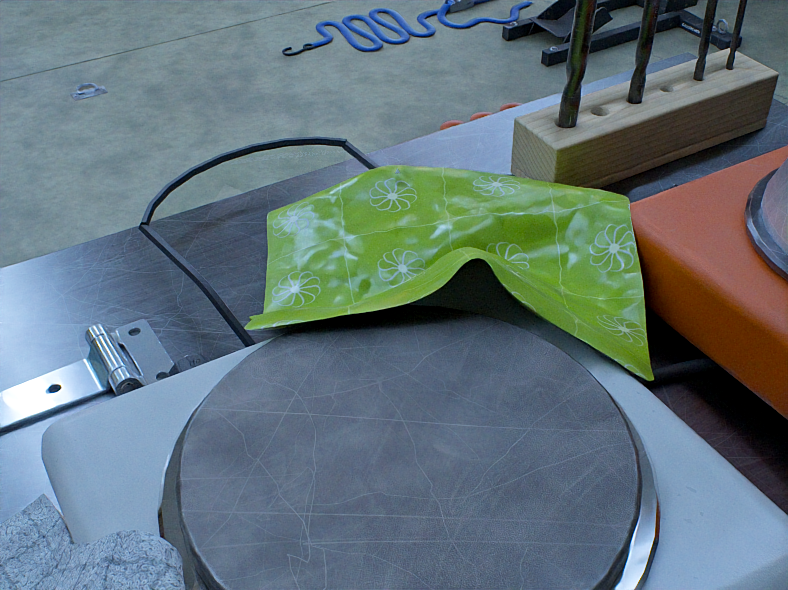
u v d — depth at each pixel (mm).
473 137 746
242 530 379
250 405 429
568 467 401
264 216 670
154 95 2669
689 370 543
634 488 392
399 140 2477
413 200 613
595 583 359
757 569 385
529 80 2710
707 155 722
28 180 2355
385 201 612
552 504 387
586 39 626
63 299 605
